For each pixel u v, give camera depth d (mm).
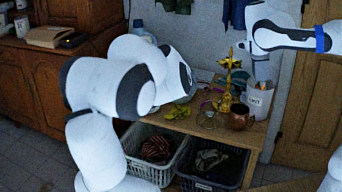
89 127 513
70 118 527
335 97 1330
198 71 1589
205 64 1600
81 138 507
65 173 1744
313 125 1480
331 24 651
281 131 1598
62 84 551
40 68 1492
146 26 1636
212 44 1516
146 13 1589
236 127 1132
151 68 629
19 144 1976
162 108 1317
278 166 1732
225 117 1242
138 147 1906
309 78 1353
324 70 1292
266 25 751
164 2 1409
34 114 1777
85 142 508
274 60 1399
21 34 1511
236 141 1106
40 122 1791
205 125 1201
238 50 1466
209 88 1400
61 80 553
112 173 583
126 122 1948
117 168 589
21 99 1769
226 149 1770
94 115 530
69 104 560
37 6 1488
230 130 1166
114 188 681
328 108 1382
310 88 1391
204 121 1225
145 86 509
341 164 710
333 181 825
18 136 2057
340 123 1384
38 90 1616
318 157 1563
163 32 1609
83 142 508
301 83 1389
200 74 1566
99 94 509
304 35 682
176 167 1430
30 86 1624
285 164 1707
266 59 929
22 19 1469
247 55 1457
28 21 1521
